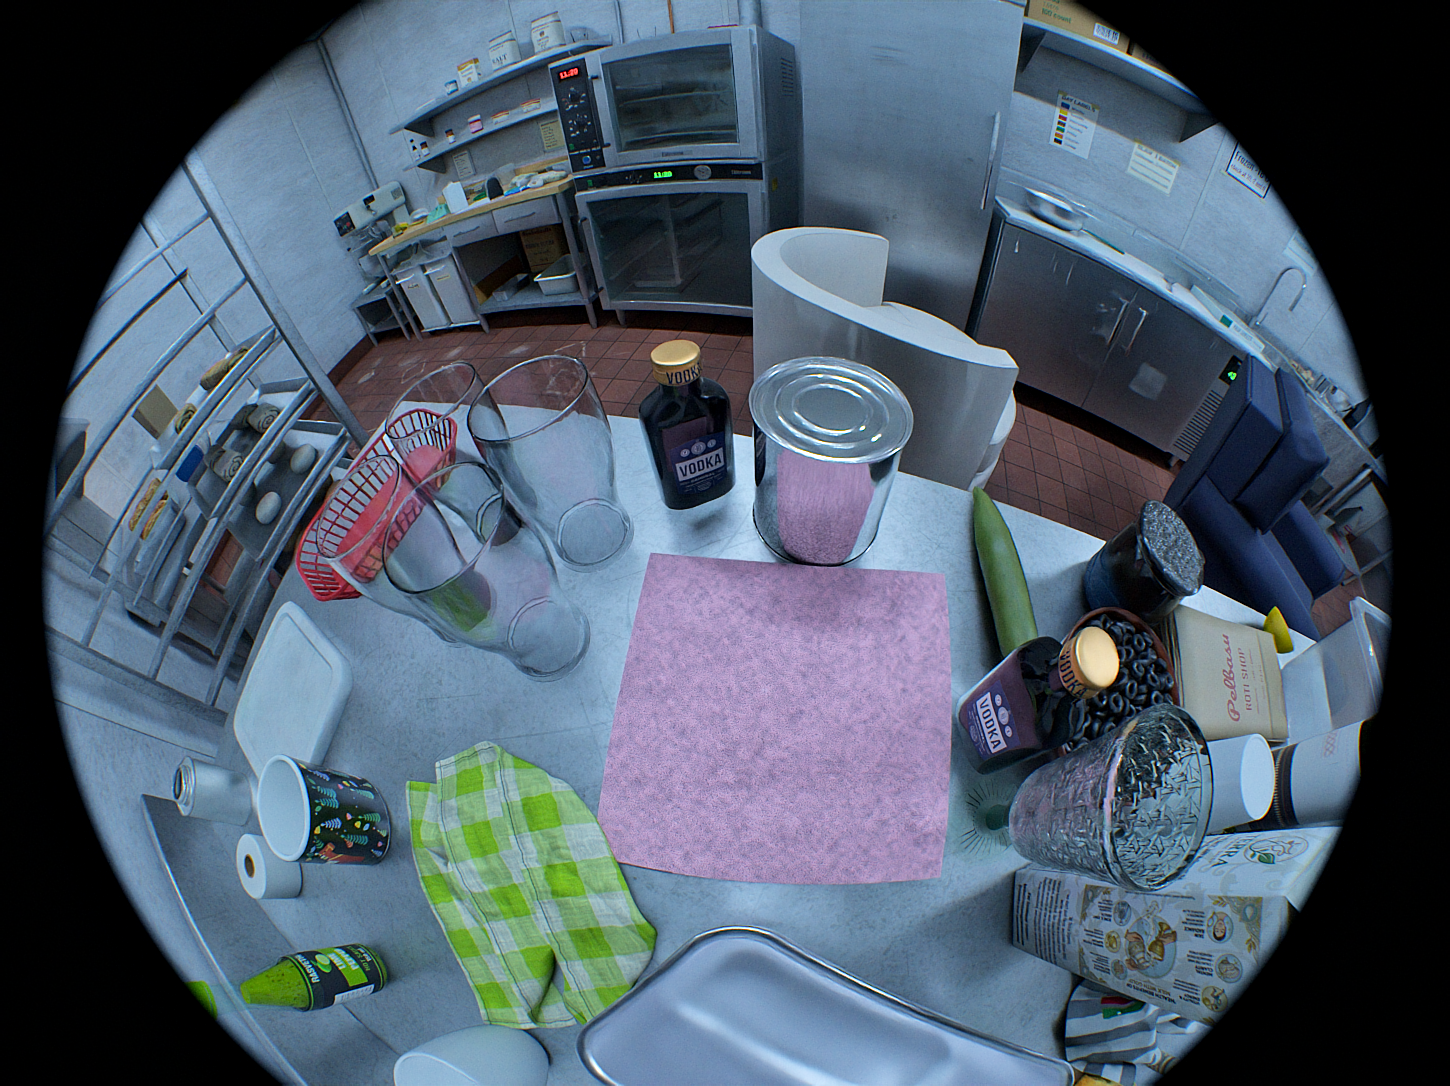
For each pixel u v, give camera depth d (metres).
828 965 0.134
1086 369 1.319
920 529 0.354
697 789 0.270
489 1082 0.096
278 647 0.326
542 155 1.710
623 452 0.417
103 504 0.721
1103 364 1.250
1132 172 0.759
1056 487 1.455
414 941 0.204
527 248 2.154
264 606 1.181
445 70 1.029
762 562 0.346
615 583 0.350
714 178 1.255
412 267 1.871
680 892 0.237
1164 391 1.136
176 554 0.514
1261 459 0.452
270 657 0.321
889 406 0.266
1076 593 0.311
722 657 0.313
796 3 0.714
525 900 0.218
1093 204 0.979
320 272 1.831
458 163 1.718
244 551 1.369
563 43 0.929
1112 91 0.491
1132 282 0.877
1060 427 1.623
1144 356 1.085
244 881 0.163
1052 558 0.330
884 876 0.229
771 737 0.284
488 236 1.664
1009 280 1.195
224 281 1.098
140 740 0.203
